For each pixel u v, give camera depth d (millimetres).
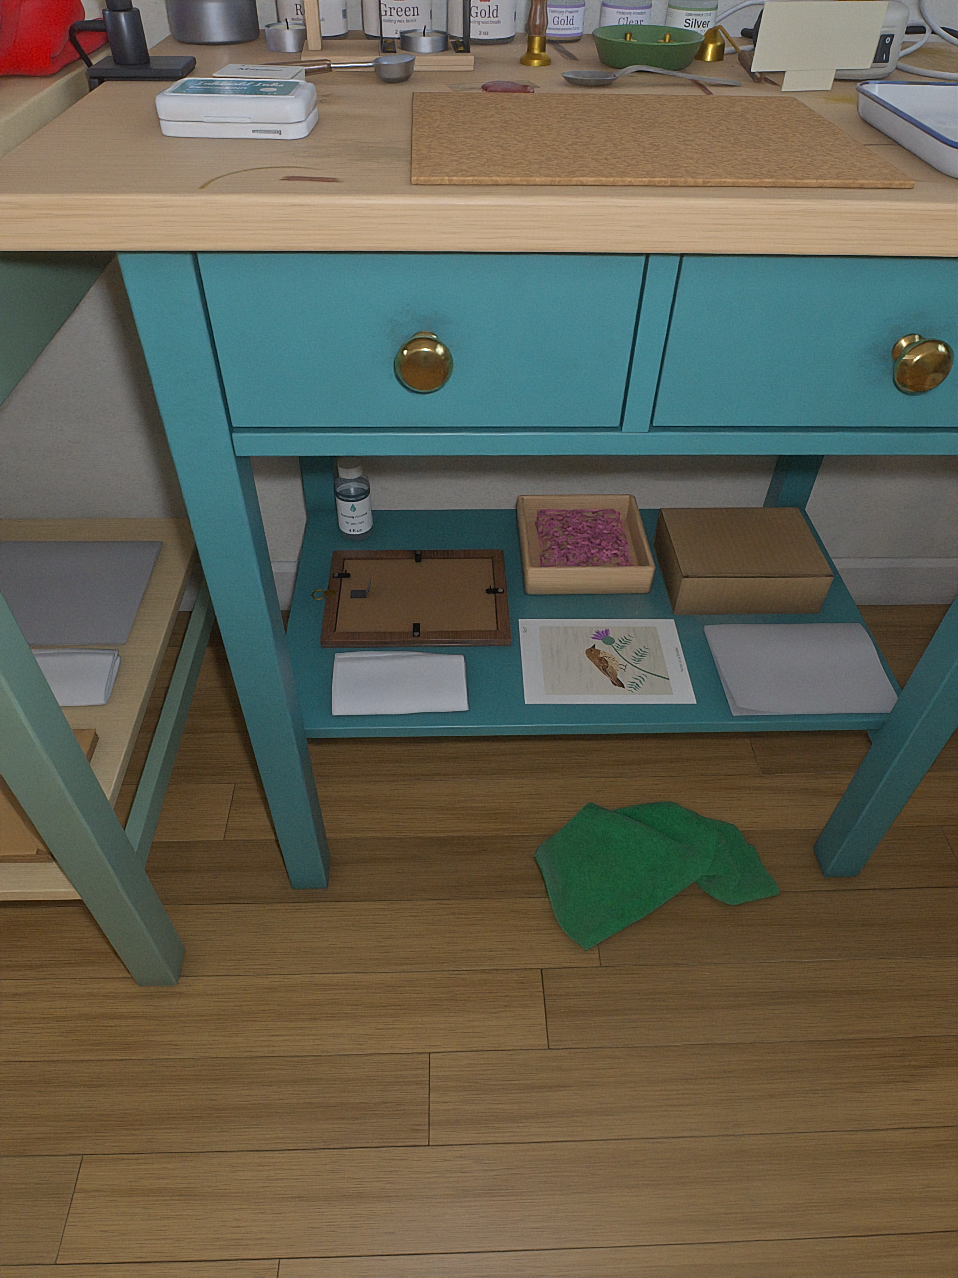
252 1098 796
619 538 987
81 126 502
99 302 958
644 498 1178
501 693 857
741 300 488
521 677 874
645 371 518
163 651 964
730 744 1119
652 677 876
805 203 422
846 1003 871
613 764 1091
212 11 681
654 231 429
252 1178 749
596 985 881
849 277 480
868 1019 859
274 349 500
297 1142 770
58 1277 693
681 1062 827
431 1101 798
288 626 923
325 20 704
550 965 896
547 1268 705
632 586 962
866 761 873
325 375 513
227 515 583
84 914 928
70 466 1110
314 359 506
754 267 475
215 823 1016
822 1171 760
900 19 615
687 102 556
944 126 533
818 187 436
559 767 1086
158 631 971
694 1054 832
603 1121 787
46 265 614
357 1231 721
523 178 426
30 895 738
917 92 553
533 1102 798
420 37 632
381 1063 822
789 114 538
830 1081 816
